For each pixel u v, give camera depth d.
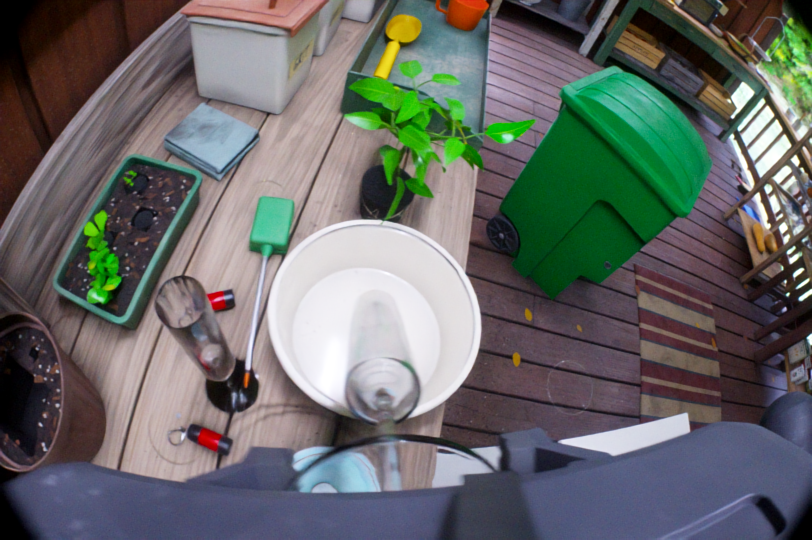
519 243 1.651
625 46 2.766
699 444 0.079
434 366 0.540
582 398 1.526
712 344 1.829
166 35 0.568
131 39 0.521
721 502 0.053
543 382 1.522
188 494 0.077
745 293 2.137
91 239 0.400
